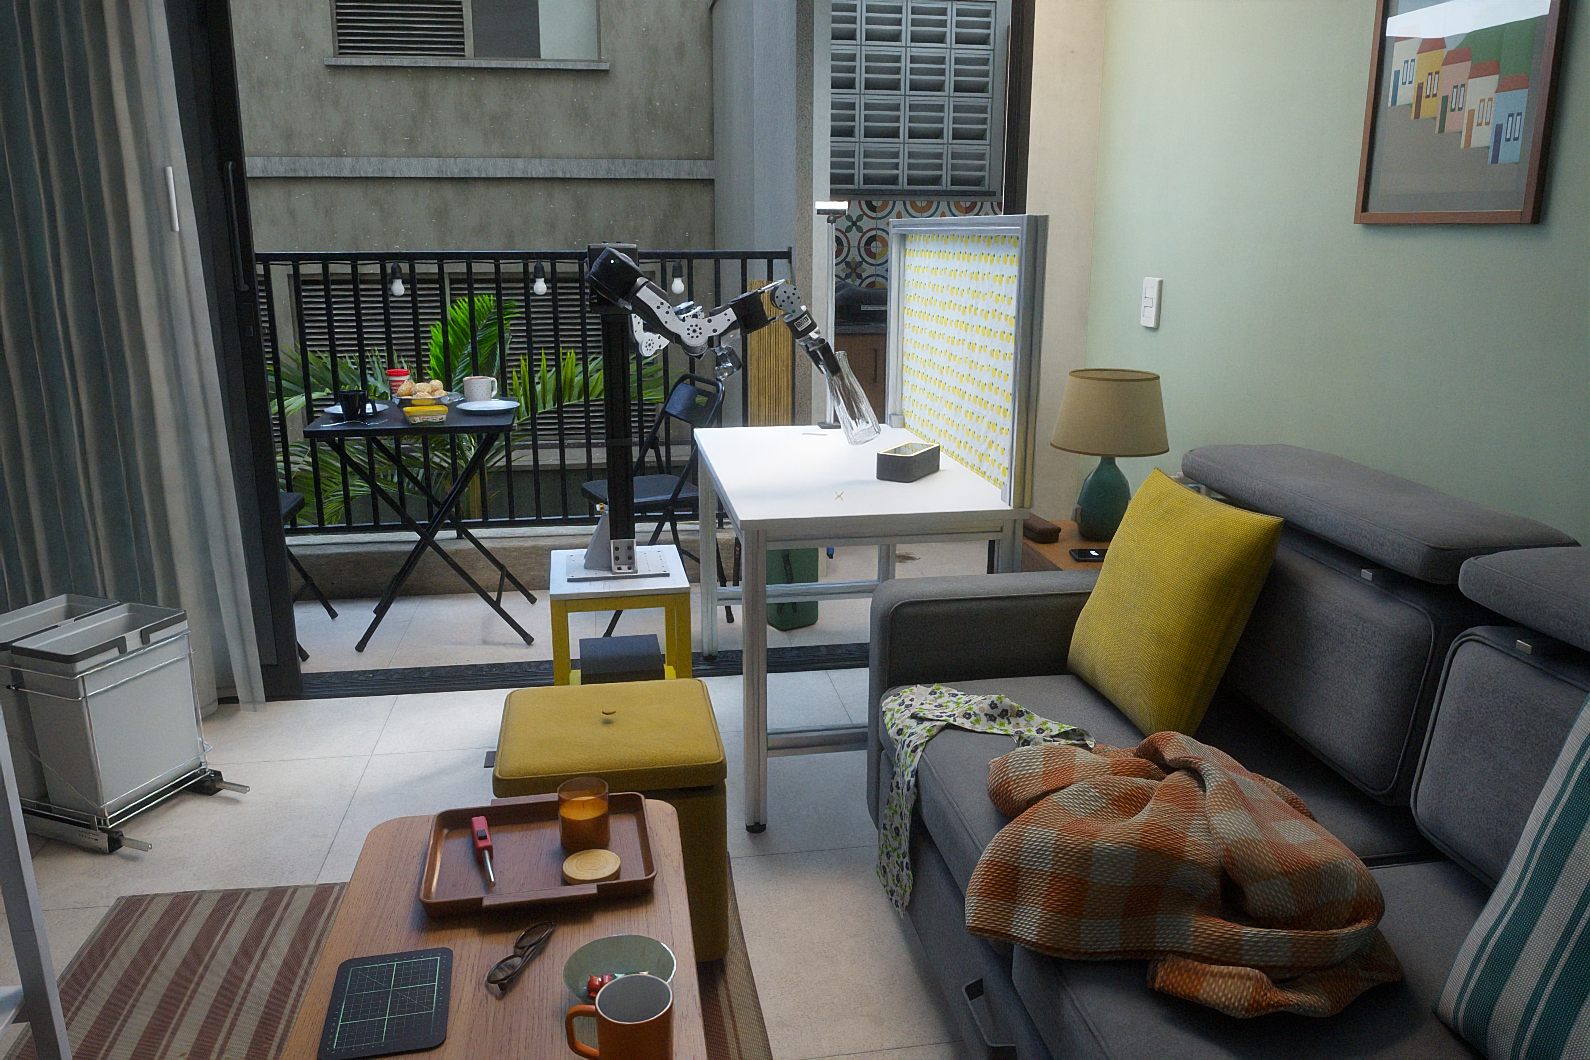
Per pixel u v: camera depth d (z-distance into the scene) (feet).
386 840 5.278
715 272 13.280
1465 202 5.802
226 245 9.319
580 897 4.690
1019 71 10.050
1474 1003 3.675
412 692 10.411
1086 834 4.377
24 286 8.721
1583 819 3.464
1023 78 9.977
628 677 8.820
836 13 15.652
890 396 10.942
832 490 8.253
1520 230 5.475
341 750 9.258
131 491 9.169
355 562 13.013
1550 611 4.161
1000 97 16.265
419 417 10.696
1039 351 7.492
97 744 7.613
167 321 9.231
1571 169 5.155
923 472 8.692
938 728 6.276
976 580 7.313
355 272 12.611
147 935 6.726
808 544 7.568
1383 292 6.499
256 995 6.211
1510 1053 3.518
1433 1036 3.869
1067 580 7.320
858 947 6.741
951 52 16.035
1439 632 4.904
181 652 8.230
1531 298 5.427
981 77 16.363
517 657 11.322
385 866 5.060
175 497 9.189
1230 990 3.875
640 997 3.879
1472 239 5.793
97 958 6.500
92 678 7.537
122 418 9.040
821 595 11.267
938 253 9.595
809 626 12.259
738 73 20.174
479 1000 4.176
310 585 12.236
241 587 9.516
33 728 7.835
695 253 13.139
